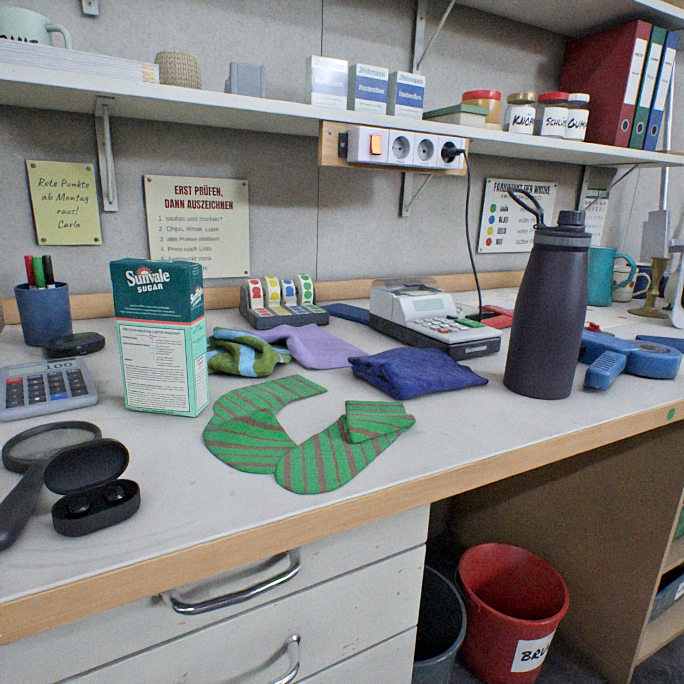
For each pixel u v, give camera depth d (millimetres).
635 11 1123
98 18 820
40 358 702
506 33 1221
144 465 439
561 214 584
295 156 1050
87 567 318
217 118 839
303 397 595
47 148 837
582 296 587
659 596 1166
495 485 1445
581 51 1241
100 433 468
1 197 825
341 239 1162
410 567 588
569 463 1200
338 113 813
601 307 1215
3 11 654
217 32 911
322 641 549
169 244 966
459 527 1621
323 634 547
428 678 914
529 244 1460
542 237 588
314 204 1103
